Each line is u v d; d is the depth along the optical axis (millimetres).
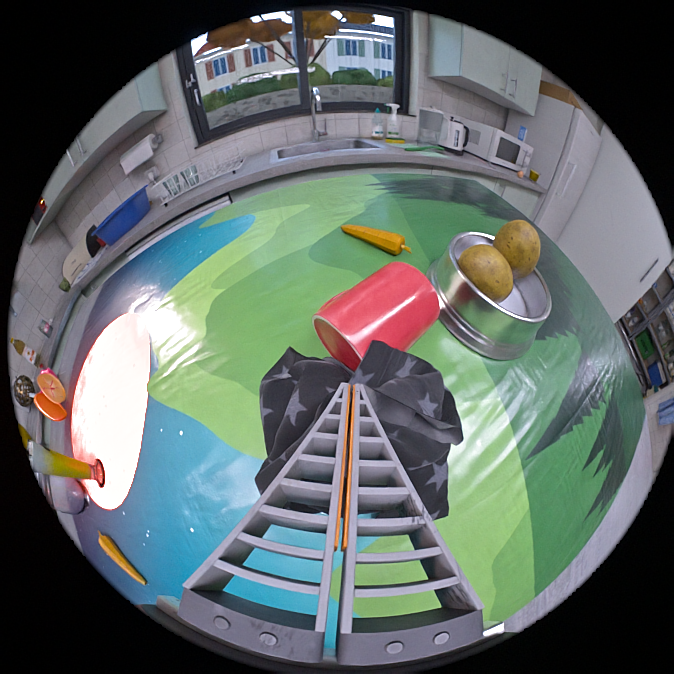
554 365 209
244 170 599
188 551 110
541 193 822
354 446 77
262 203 447
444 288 238
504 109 570
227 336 251
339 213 386
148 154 432
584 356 209
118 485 131
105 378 220
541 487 134
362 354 153
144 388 215
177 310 282
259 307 271
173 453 175
